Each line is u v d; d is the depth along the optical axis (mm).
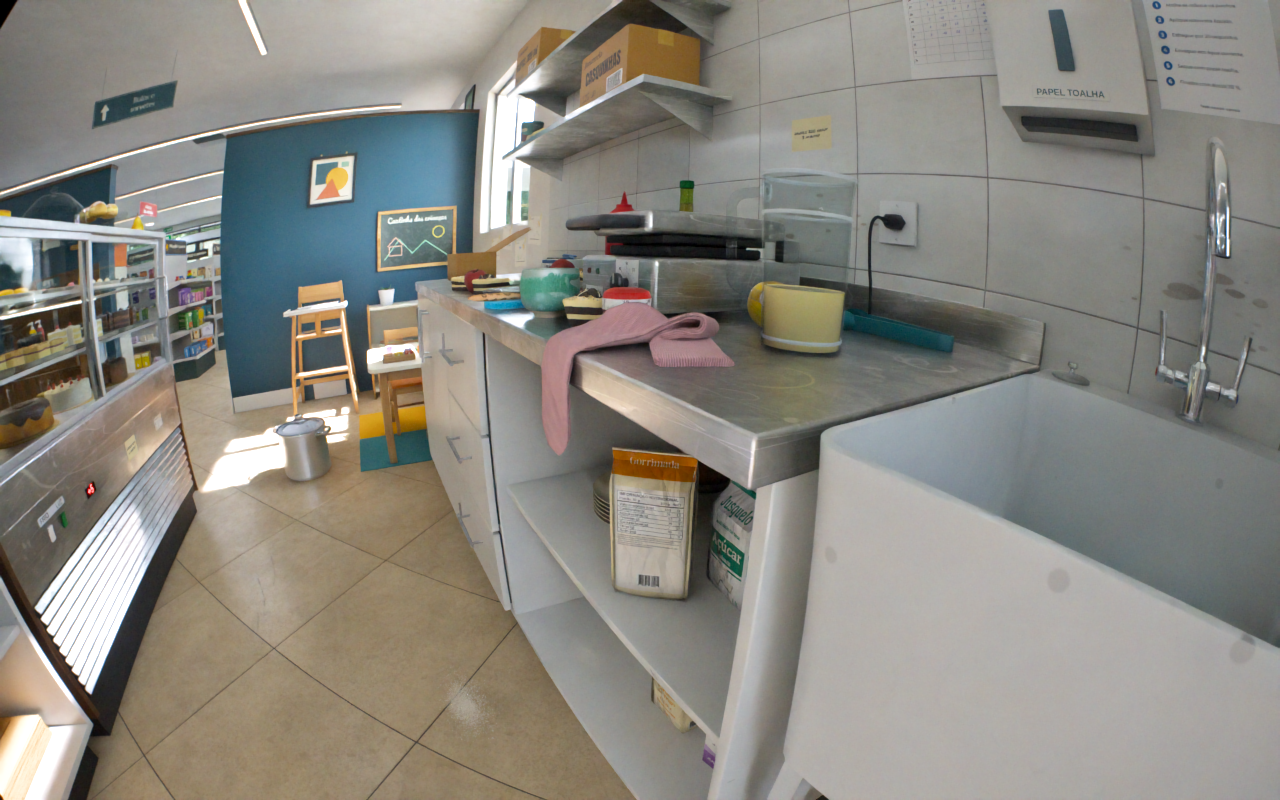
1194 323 405
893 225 833
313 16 1846
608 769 920
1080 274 573
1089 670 163
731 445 356
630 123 1469
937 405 425
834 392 442
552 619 1258
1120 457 469
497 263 3203
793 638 452
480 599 1482
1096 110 403
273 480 2069
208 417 2882
